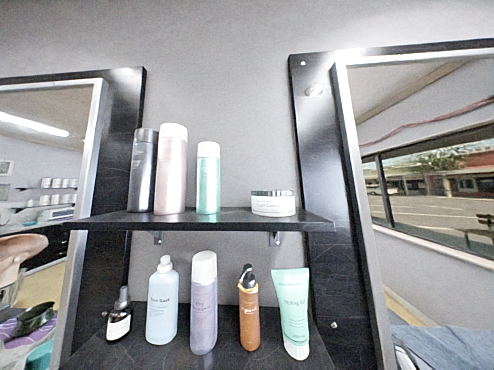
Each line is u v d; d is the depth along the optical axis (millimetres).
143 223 209
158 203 264
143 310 304
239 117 387
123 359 218
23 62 479
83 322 316
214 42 434
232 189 357
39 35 494
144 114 411
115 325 242
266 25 430
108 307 317
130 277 341
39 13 512
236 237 338
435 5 398
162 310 244
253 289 245
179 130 298
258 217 227
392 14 404
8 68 480
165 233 352
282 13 433
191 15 458
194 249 340
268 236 333
